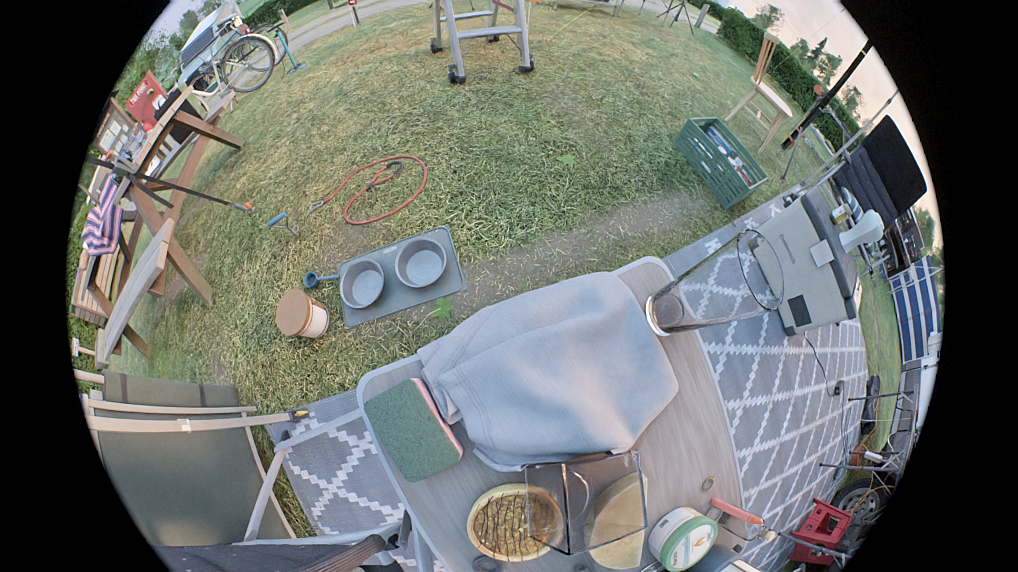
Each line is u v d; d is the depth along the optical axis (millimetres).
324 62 1418
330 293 793
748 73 2104
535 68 1255
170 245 495
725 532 178
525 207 910
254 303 770
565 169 970
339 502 566
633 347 267
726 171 857
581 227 889
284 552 134
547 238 873
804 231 569
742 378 722
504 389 232
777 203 1036
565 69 1259
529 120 1068
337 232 869
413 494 217
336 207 904
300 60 1572
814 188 534
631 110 1130
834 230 471
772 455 596
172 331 675
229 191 961
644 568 174
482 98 1118
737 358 748
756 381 713
